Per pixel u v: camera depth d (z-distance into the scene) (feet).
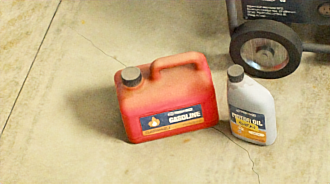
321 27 7.534
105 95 7.383
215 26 7.730
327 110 6.927
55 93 7.483
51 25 8.054
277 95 7.105
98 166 6.898
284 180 6.550
